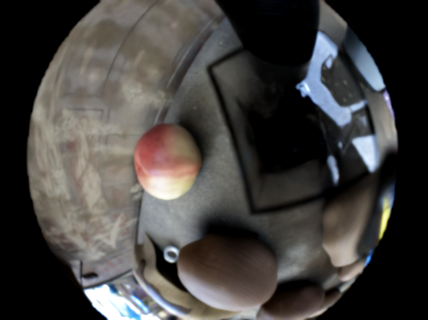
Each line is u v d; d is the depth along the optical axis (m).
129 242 0.378
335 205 0.051
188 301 0.138
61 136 0.056
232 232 0.139
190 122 0.156
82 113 0.078
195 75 0.146
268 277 0.068
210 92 0.137
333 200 0.056
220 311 0.124
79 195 0.112
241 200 0.130
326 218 0.062
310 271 0.074
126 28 0.053
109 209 0.205
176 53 0.138
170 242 0.221
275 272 0.077
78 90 0.055
